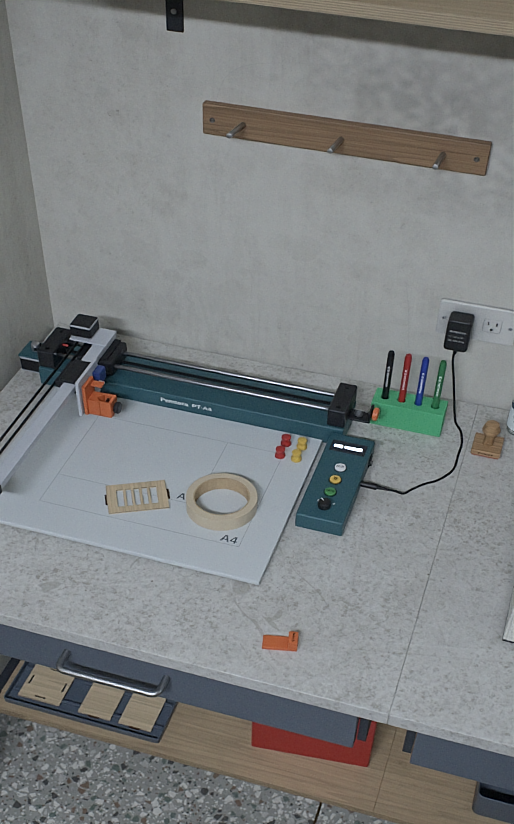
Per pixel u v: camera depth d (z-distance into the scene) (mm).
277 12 1403
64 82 1572
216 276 1743
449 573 1477
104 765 2055
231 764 1825
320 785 1798
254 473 1603
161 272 1772
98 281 1827
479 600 1441
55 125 1630
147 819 1972
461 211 1528
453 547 1514
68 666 1478
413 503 1579
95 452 1632
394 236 1590
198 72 1497
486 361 1702
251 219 1645
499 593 1451
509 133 1426
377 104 1452
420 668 1355
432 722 1295
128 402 1723
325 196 1577
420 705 1313
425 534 1532
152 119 1572
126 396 1727
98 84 1558
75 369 1651
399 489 1601
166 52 1490
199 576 1465
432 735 1306
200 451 1638
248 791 2018
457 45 1364
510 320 1626
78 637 1391
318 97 1470
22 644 1473
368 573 1474
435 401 1661
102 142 1626
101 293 1844
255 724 1795
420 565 1487
